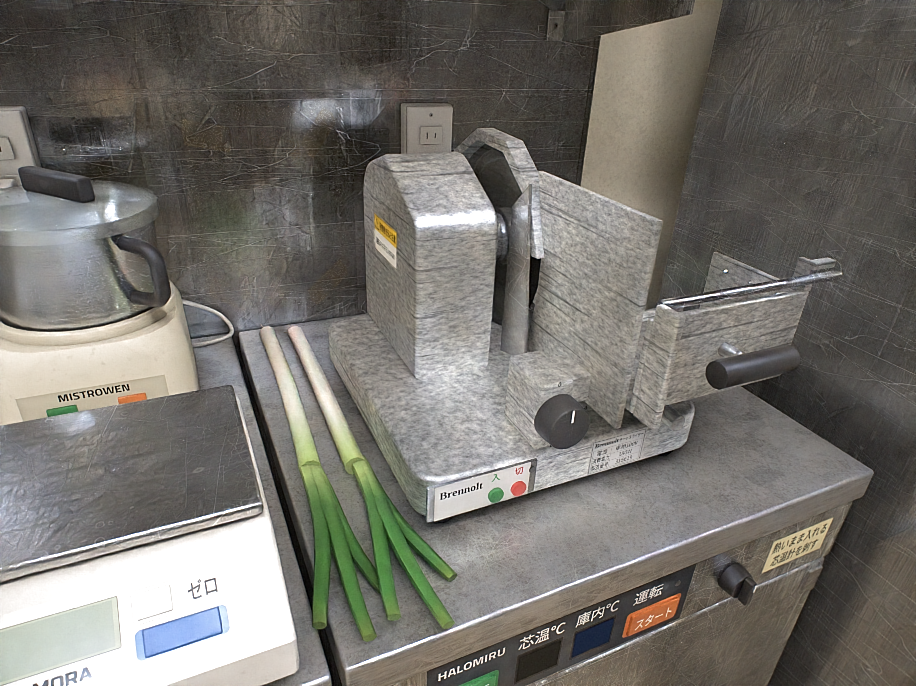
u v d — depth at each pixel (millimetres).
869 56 701
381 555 532
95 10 694
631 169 1117
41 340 593
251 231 878
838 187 758
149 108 758
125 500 459
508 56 923
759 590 733
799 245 819
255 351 879
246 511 460
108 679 389
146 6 712
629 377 552
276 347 849
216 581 436
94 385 613
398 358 745
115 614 410
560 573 550
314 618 471
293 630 433
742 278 675
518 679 584
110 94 735
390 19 830
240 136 816
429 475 559
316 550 535
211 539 450
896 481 753
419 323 670
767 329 597
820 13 743
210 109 787
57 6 679
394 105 884
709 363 539
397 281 702
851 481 687
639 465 691
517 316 682
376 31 829
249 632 424
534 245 636
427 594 498
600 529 600
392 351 760
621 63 1011
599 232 549
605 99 1028
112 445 515
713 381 538
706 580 661
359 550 548
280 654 428
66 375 597
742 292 554
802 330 835
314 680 452
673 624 679
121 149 765
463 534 586
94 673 389
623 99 1043
